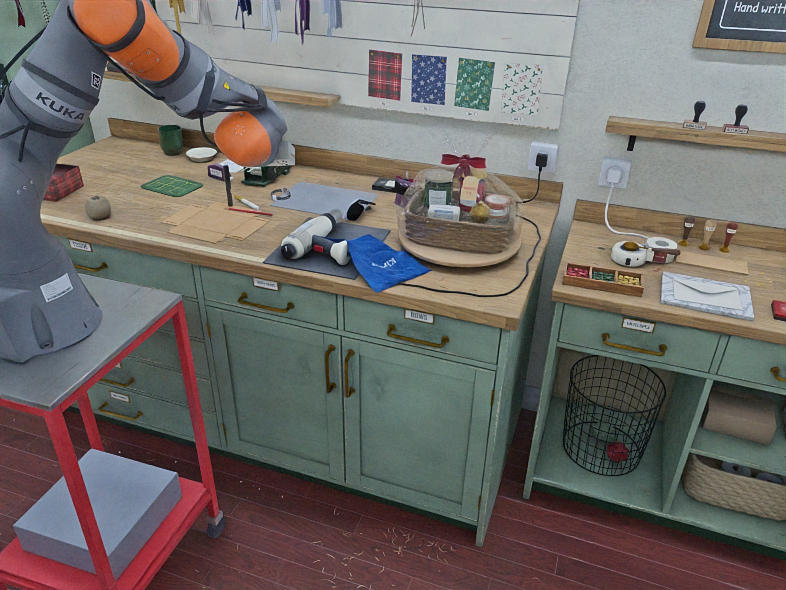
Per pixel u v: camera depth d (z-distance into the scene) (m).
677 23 1.835
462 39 2.028
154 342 2.153
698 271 1.906
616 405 2.485
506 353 1.698
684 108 1.932
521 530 2.156
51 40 1.233
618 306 1.762
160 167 2.398
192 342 2.090
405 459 2.030
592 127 2.045
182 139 2.497
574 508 2.236
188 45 1.298
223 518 2.122
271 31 2.150
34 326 1.429
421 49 2.086
